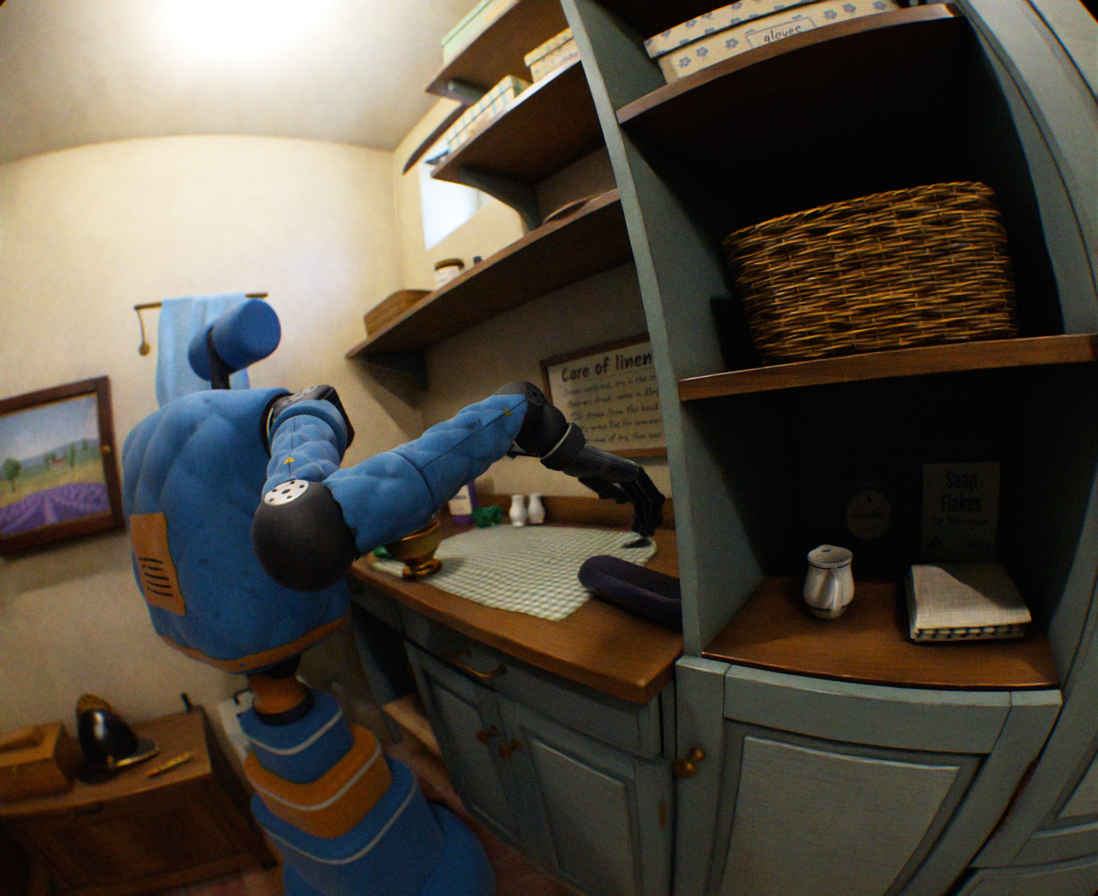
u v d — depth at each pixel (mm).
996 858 123
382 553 992
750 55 267
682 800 459
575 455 538
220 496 486
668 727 469
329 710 692
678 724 450
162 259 973
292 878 598
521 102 683
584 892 665
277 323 701
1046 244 173
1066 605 179
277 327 701
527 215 1042
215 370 646
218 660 470
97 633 784
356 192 1469
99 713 590
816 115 338
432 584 819
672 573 695
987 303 228
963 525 425
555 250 793
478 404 479
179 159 944
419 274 1536
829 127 358
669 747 472
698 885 451
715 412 481
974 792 181
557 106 709
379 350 1420
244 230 1173
